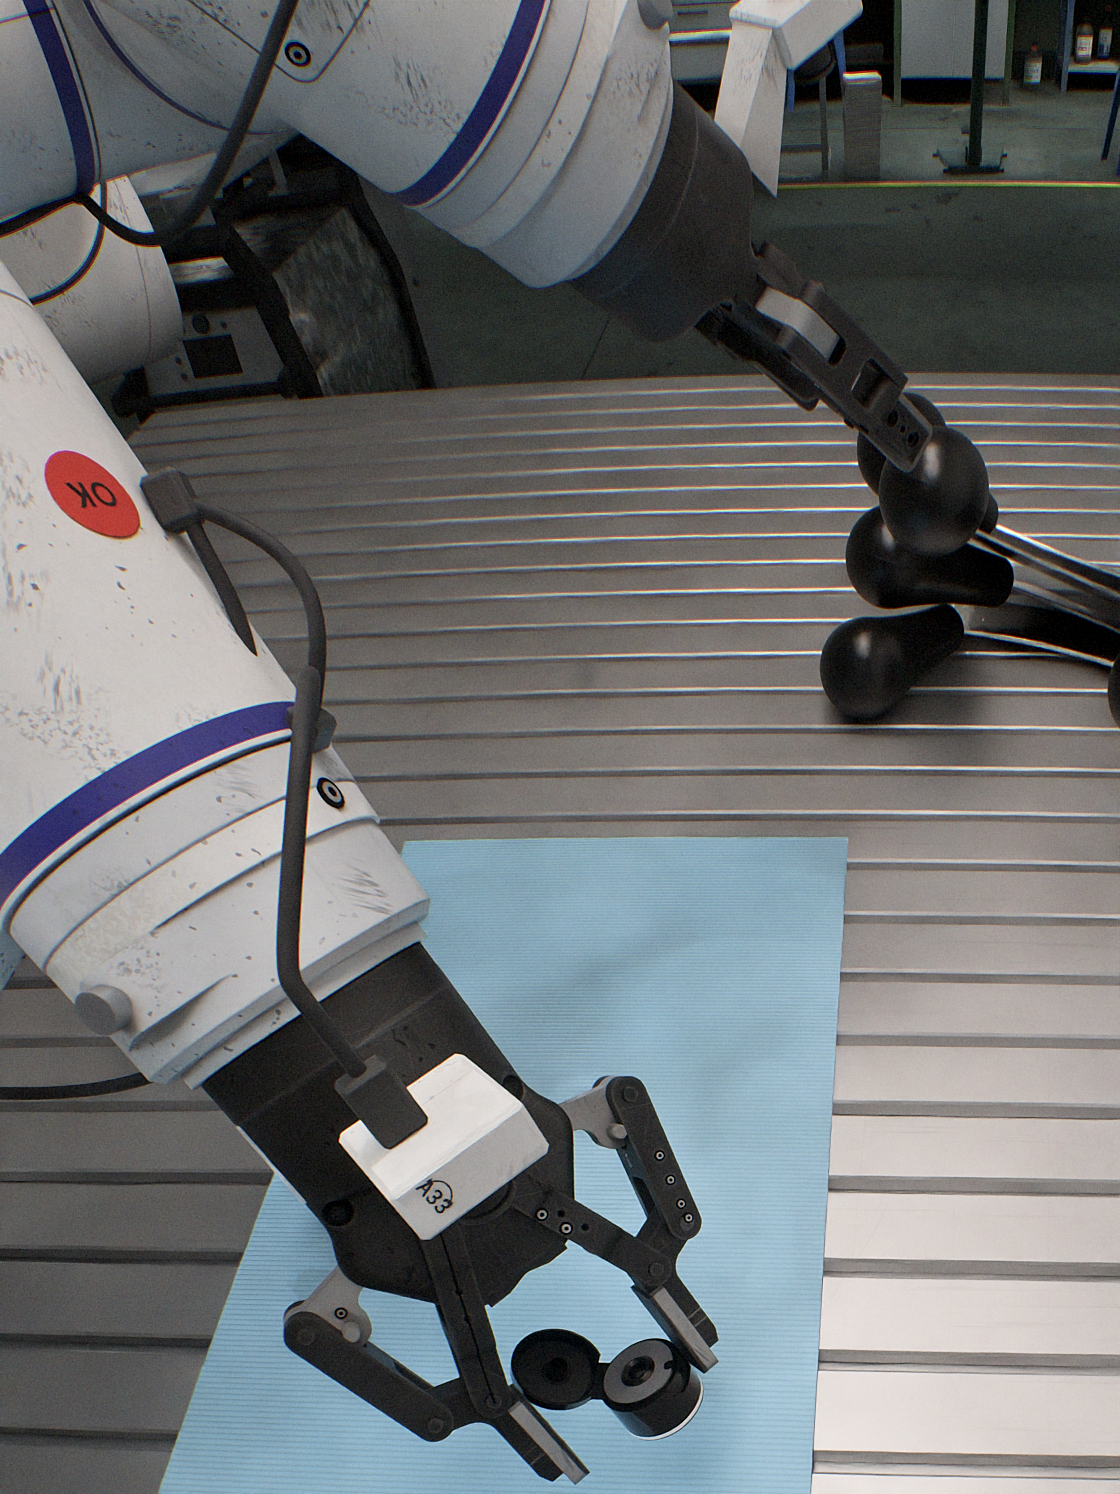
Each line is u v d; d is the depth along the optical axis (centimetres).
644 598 78.4
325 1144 26.6
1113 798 64.9
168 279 64.4
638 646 74.9
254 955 23.6
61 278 59.9
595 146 29.3
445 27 25.0
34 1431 45.0
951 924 60.3
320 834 24.5
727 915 59.2
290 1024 25.2
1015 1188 50.8
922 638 67.6
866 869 62.7
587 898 60.2
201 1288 47.8
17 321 19.8
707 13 479.8
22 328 19.9
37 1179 52.4
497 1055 29.8
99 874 21.9
